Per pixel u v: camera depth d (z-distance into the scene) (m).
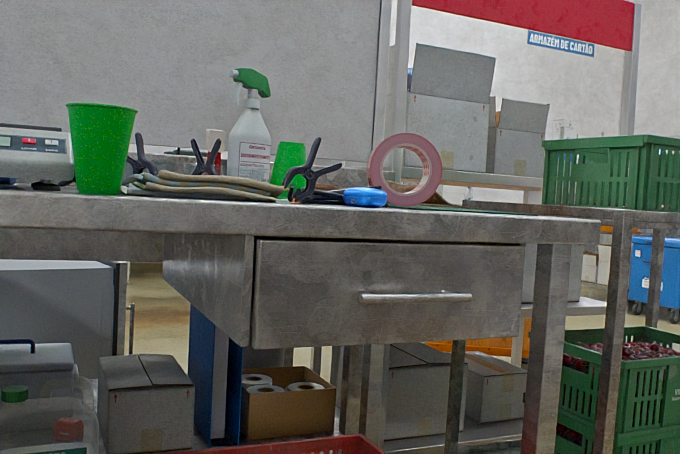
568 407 1.467
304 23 1.590
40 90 1.361
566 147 1.462
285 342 0.846
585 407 1.418
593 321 5.071
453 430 1.611
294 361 3.382
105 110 0.757
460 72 1.920
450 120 1.933
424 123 1.895
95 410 1.795
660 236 1.864
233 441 1.643
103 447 1.548
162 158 1.422
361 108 1.668
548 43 8.049
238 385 1.627
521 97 7.938
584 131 8.389
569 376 1.466
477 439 1.976
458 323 0.954
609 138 1.351
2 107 1.333
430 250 0.926
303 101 1.603
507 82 7.837
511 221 0.966
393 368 1.926
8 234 1.418
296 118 1.599
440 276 0.935
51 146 0.824
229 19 1.514
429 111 1.899
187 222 0.771
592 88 8.397
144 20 1.437
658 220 1.188
